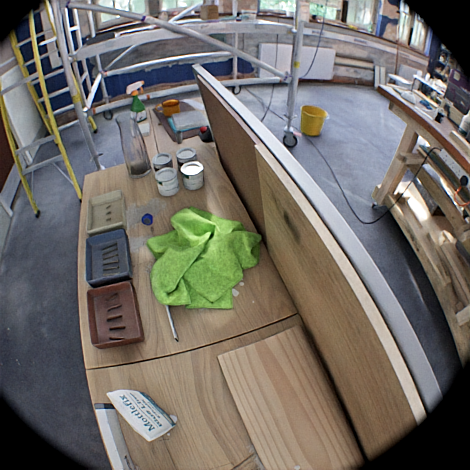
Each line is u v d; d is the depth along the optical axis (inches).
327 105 122.60
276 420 12.48
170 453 11.67
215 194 28.03
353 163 86.95
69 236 66.06
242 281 21.19
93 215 26.19
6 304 49.69
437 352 39.36
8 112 71.21
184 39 107.63
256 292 20.49
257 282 21.09
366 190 77.11
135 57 106.67
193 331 18.35
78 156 93.63
